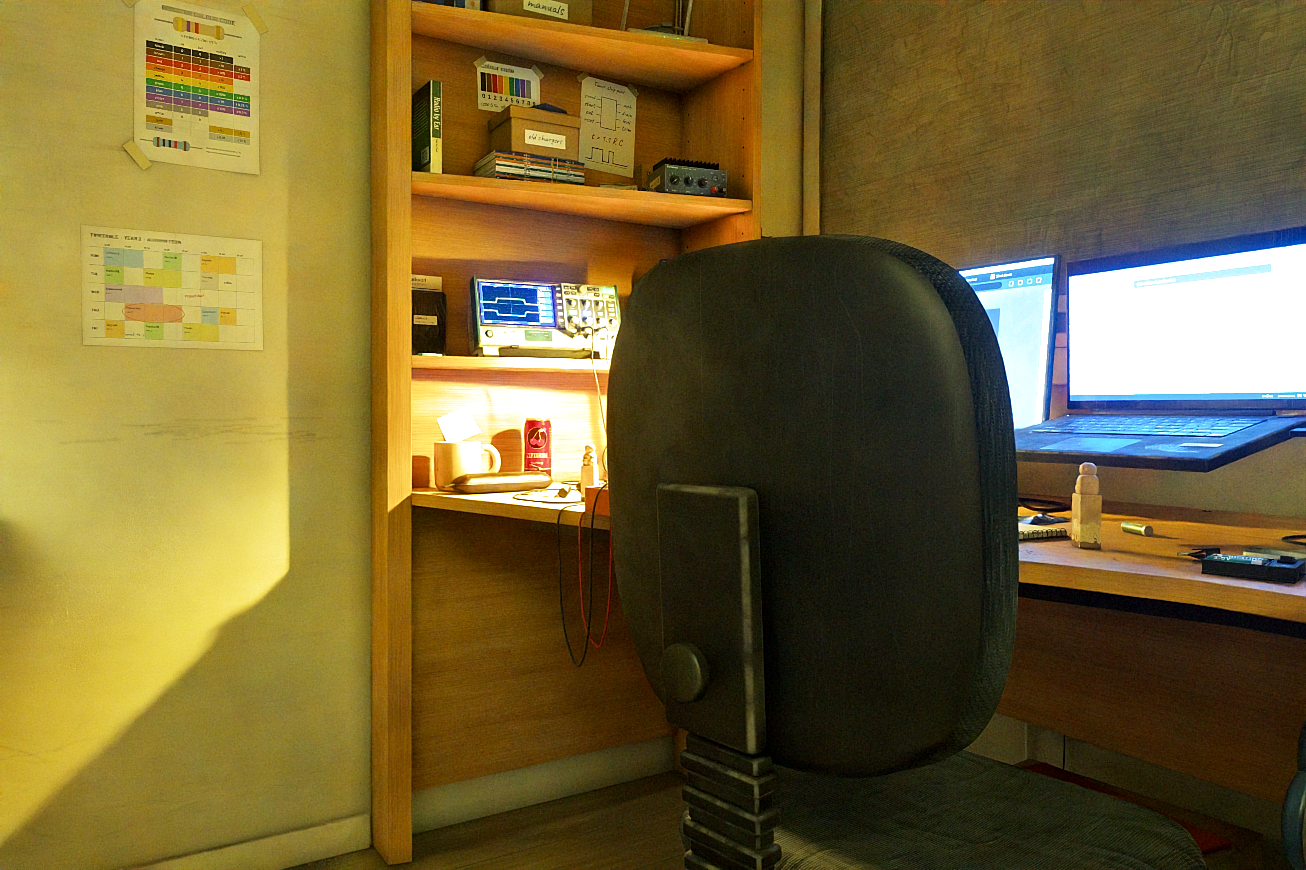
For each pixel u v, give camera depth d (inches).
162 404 67.38
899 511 26.13
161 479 67.45
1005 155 78.49
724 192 81.42
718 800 30.42
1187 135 65.98
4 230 62.08
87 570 65.09
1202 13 65.10
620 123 86.60
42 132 63.10
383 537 72.79
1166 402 52.67
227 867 69.94
